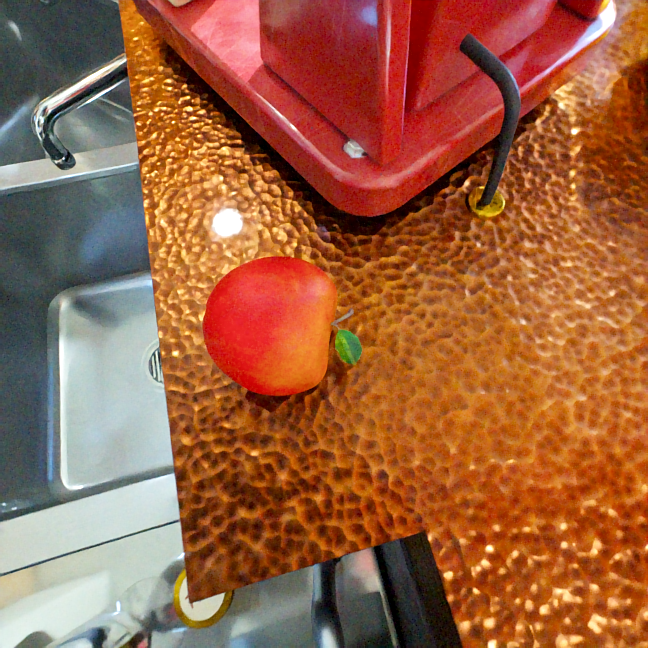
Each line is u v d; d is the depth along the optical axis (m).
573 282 0.209
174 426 0.182
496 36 0.192
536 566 0.161
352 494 0.171
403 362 0.193
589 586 0.159
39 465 0.591
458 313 0.203
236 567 0.161
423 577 0.195
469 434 0.181
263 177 0.236
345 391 0.188
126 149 0.517
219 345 0.146
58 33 0.769
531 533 0.166
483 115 0.201
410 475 0.174
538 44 0.219
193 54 0.234
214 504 0.170
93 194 0.536
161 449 0.625
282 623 0.341
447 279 0.210
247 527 0.167
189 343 0.197
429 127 0.197
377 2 0.129
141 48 0.278
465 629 0.154
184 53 0.245
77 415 0.645
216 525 0.167
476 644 0.152
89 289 0.722
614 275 0.211
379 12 0.131
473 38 0.173
